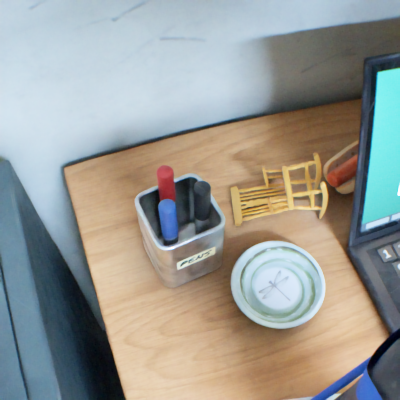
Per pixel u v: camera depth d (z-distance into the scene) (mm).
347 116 616
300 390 518
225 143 610
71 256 859
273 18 485
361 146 435
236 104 613
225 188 590
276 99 620
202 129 644
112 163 609
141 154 611
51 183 662
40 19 416
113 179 602
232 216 579
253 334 537
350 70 591
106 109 562
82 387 614
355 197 486
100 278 565
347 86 622
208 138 613
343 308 540
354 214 504
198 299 552
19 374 476
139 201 487
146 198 493
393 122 420
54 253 719
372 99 394
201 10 456
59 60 472
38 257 572
